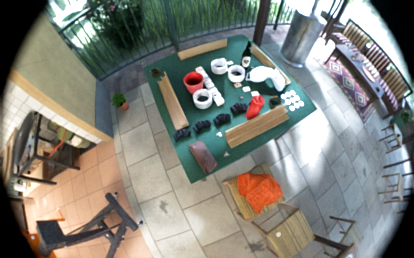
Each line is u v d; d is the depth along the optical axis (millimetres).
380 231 737
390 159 1099
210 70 853
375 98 1073
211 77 831
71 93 838
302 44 1341
